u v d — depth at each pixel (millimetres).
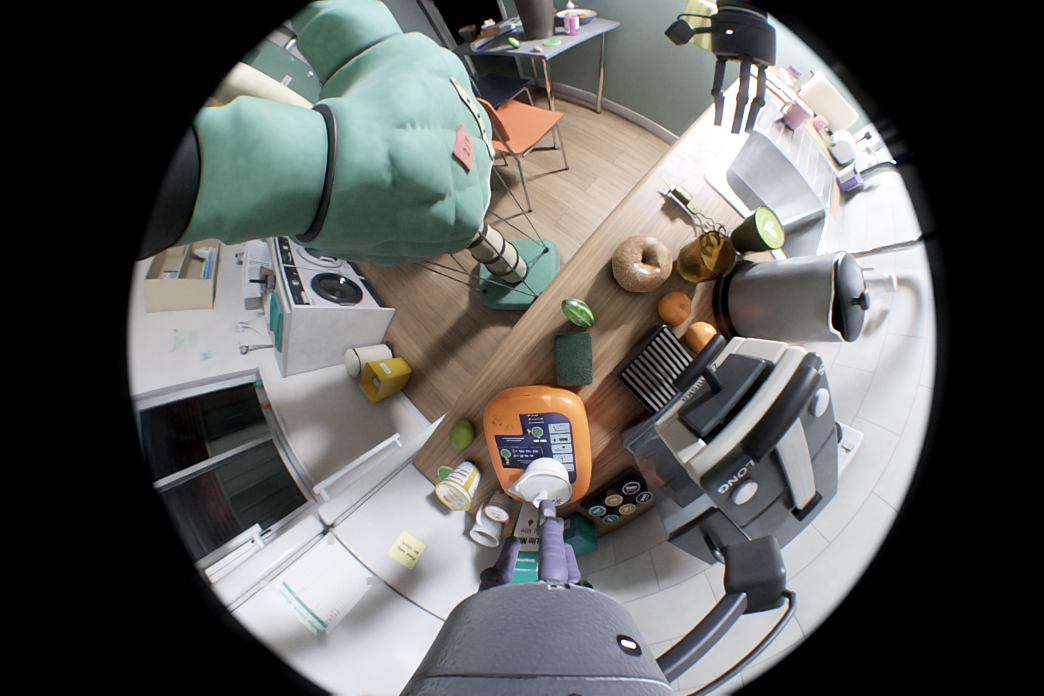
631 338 324
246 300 688
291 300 698
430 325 1435
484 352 1362
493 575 72
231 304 543
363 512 286
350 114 69
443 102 124
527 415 310
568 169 1082
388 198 147
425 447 459
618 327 327
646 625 112
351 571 159
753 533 66
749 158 251
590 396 351
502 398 329
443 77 109
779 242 163
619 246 275
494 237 603
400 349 1536
